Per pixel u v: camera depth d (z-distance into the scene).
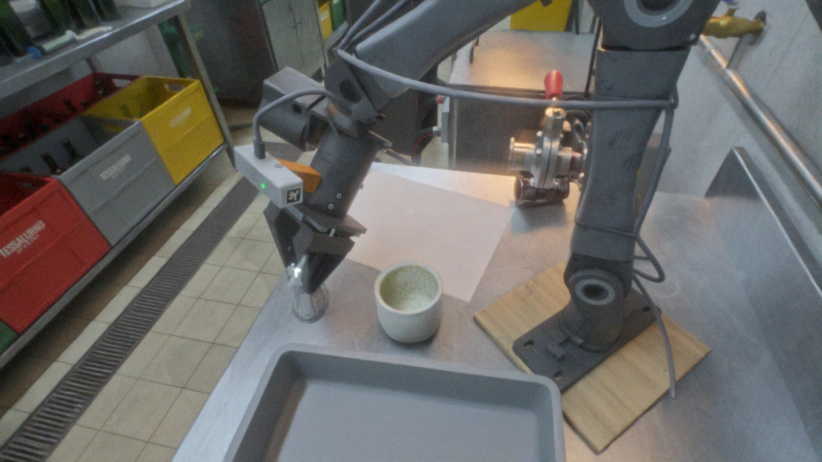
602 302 0.415
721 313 0.536
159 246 1.939
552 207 0.697
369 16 0.315
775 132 0.566
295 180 0.385
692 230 0.649
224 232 2.001
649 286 0.571
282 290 0.580
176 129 1.892
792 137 0.566
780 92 0.604
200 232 2.008
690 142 0.878
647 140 0.310
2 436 1.323
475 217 0.682
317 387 0.471
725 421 0.438
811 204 0.516
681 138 0.926
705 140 0.813
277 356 0.439
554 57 1.238
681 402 0.454
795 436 0.426
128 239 1.706
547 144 0.544
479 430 0.433
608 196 0.348
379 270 0.603
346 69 0.365
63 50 1.357
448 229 0.662
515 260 0.612
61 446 1.297
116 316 1.654
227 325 1.611
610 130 0.312
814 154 0.522
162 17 1.684
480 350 0.505
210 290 1.740
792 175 0.557
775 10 0.641
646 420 0.441
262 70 2.586
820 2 0.415
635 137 0.308
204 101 2.040
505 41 1.345
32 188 1.491
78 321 1.640
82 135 1.761
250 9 2.338
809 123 0.538
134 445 1.294
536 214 0.685
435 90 0.278
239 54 2.543
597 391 0.455
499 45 1.320
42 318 1.413
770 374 0.475
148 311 1.670
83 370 1.486
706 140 0.809
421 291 0.551
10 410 1.384
